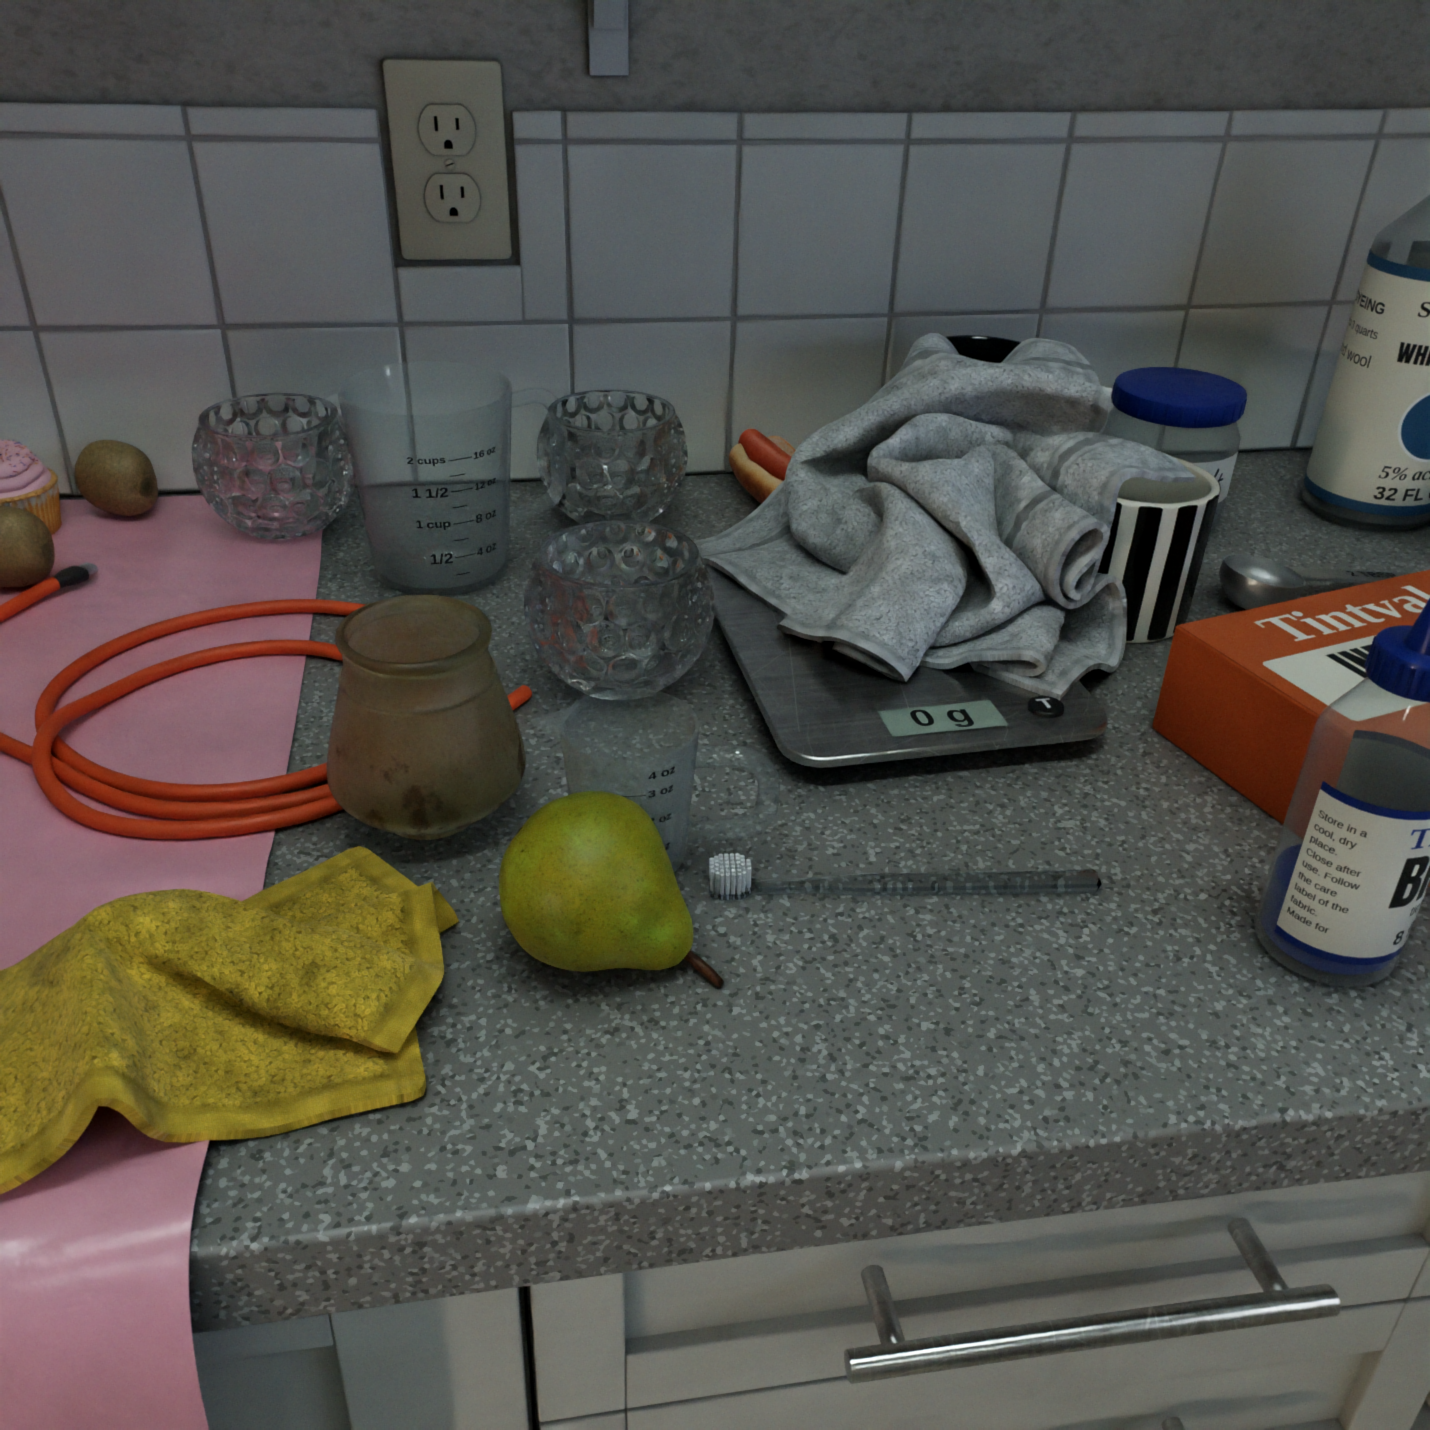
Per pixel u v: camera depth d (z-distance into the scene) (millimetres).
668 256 887
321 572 821
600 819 499
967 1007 517
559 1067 485
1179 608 767
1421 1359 657
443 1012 507
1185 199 927
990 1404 616
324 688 705
